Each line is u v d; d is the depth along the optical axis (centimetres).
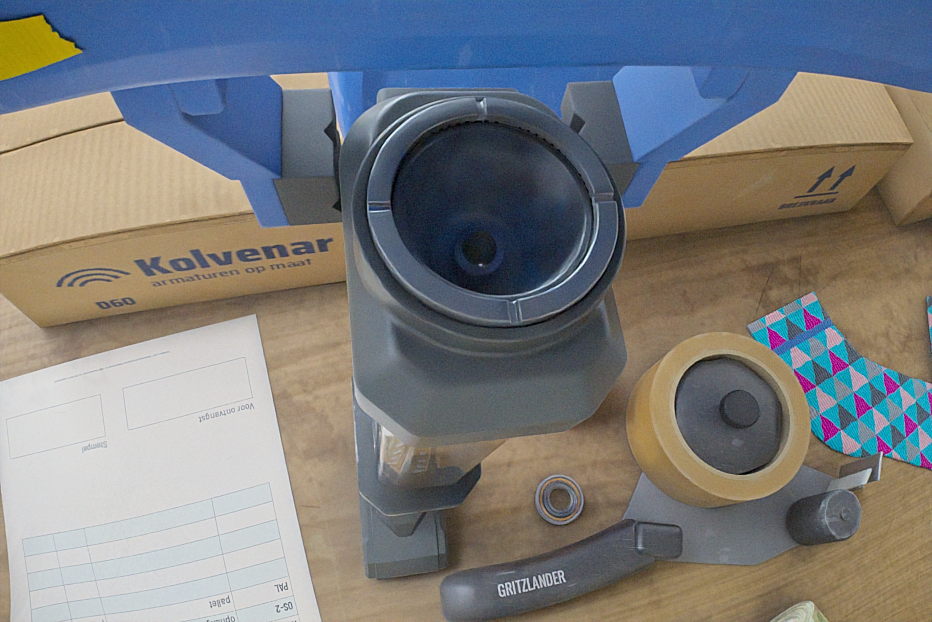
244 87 9.3
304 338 43.6
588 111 10.7
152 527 37.9
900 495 43.0
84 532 37.2
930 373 47.2
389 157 8.2
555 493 41.2
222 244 37.4
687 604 39.2
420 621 37.5
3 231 32.9
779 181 44.5
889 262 50.8
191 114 7.8
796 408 39.3
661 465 38.8
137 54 5.8
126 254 36.1
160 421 40.5
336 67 6.5
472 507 40.4
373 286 8.1
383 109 9.3
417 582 38.4
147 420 40.5
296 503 39.5
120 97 7.3
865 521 42.1
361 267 8.3
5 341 41.3
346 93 22.9
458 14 6.0
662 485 40.7
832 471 43.4
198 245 37.0
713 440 38.3
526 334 7.8
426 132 8.4
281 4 5.6
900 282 50.2
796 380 40.0
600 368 8.6
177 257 37.7
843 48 6.8
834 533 36.5
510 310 7.8
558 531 40.3
